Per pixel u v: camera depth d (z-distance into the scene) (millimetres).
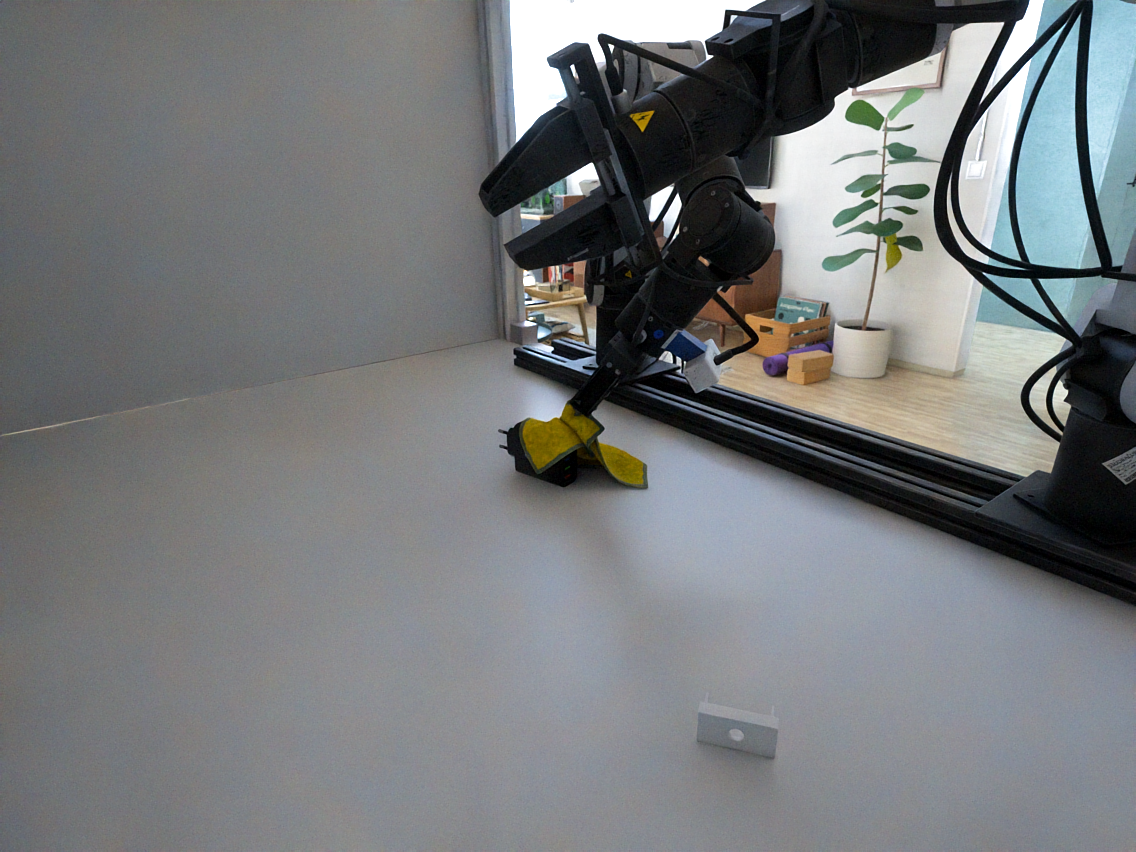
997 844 341
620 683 448
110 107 867
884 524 631
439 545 614
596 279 897
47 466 799
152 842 352
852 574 557
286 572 579
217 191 964
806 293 4468
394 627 507
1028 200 4644
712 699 433
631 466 743
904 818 354
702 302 621
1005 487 638
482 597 539
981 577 550
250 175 983
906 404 3467
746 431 771
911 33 422
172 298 968
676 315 621
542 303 3974
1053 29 484
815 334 4243
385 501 696
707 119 426
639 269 480
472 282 1252
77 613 534
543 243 446
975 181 3511
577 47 398
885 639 483
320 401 994
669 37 4871
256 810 367
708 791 371
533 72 6217
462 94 1140
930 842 342
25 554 618
